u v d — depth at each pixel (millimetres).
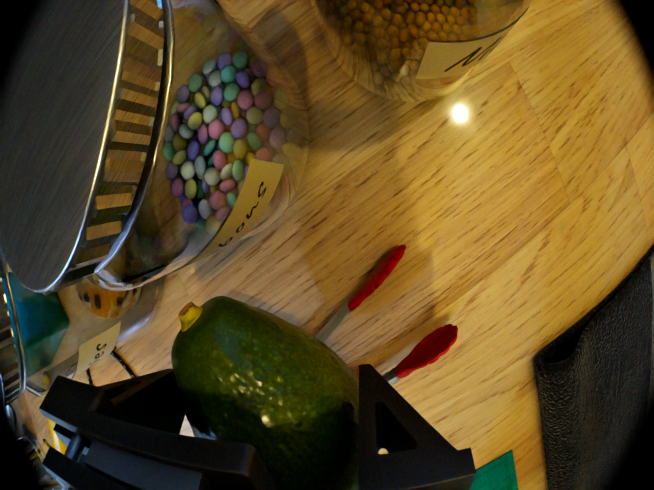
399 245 193
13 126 55
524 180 177
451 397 199
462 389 198
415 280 194
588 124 163
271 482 68
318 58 187
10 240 59
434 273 192
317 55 187
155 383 106
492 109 175
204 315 109
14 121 55
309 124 193
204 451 60
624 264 167
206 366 100
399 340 200
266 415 98
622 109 154
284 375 106
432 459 75
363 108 187
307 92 191
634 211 161
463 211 185
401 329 199
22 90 53
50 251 55
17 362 88
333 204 196
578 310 178
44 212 54
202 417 99
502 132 176
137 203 69
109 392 93
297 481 97
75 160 51
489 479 201
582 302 177
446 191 186
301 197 199
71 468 51
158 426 101
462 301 191
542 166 173
